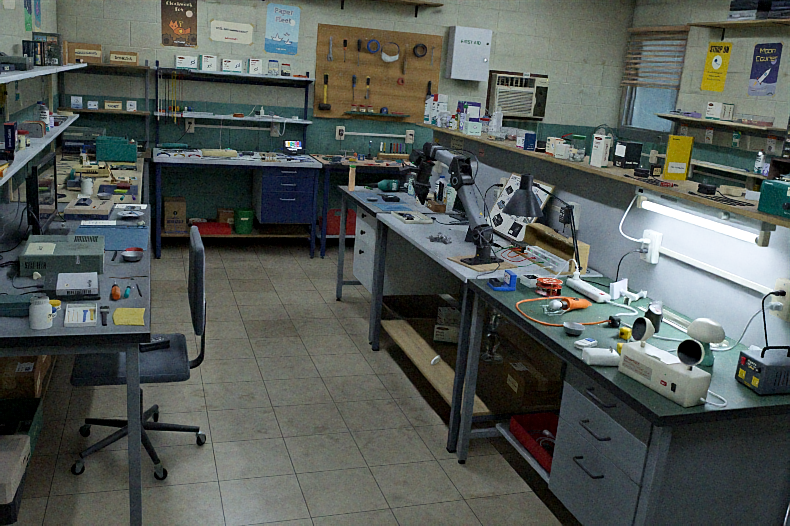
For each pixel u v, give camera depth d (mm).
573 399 2215
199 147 6183
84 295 2274
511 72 6872
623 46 7183
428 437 3262
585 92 7186
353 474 2913
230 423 3237
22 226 3119
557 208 3450
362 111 6442
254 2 6008
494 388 3399
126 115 5933
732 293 2421
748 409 1886
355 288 5385
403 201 4477
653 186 2612
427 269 4331
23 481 2348
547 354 3939
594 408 2109
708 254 2527
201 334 2699
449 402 3222
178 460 2903
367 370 3936
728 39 5940
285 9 6098
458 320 4148
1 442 2371
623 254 2988
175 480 2764
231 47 6048
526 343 4079
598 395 2090
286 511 2633
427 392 3725
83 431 2994
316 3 6164
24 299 2109
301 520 2588
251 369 3823
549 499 2848
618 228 3019
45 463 2796
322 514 2633
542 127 7142
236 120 6218
